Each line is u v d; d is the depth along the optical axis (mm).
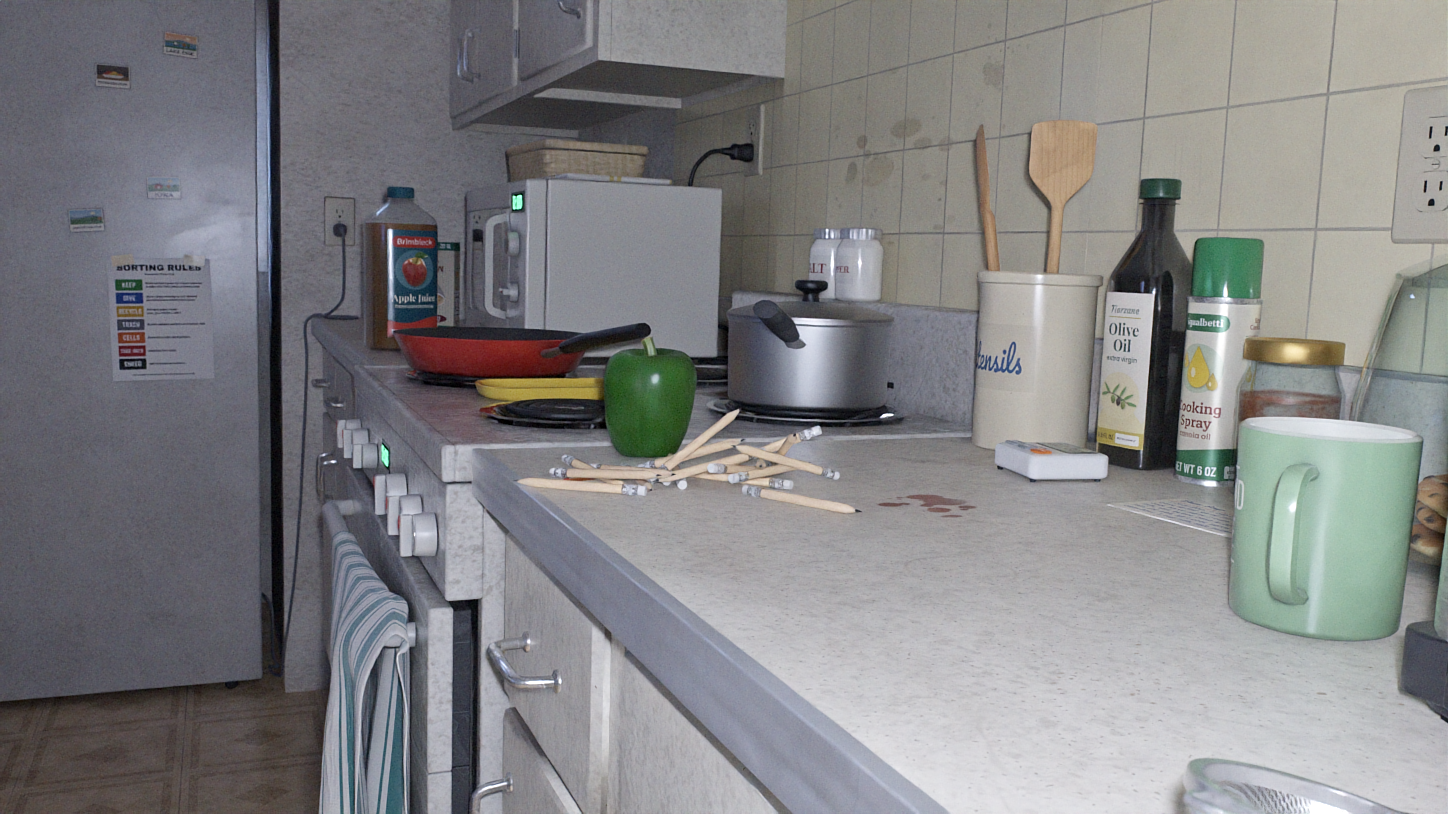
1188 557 750
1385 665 551
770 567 690
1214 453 1005
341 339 2247
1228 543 793
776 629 575
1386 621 584
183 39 2795
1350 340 979
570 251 1872
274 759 2621
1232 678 527
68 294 2775
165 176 2818
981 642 565
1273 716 483
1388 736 465
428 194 2992
